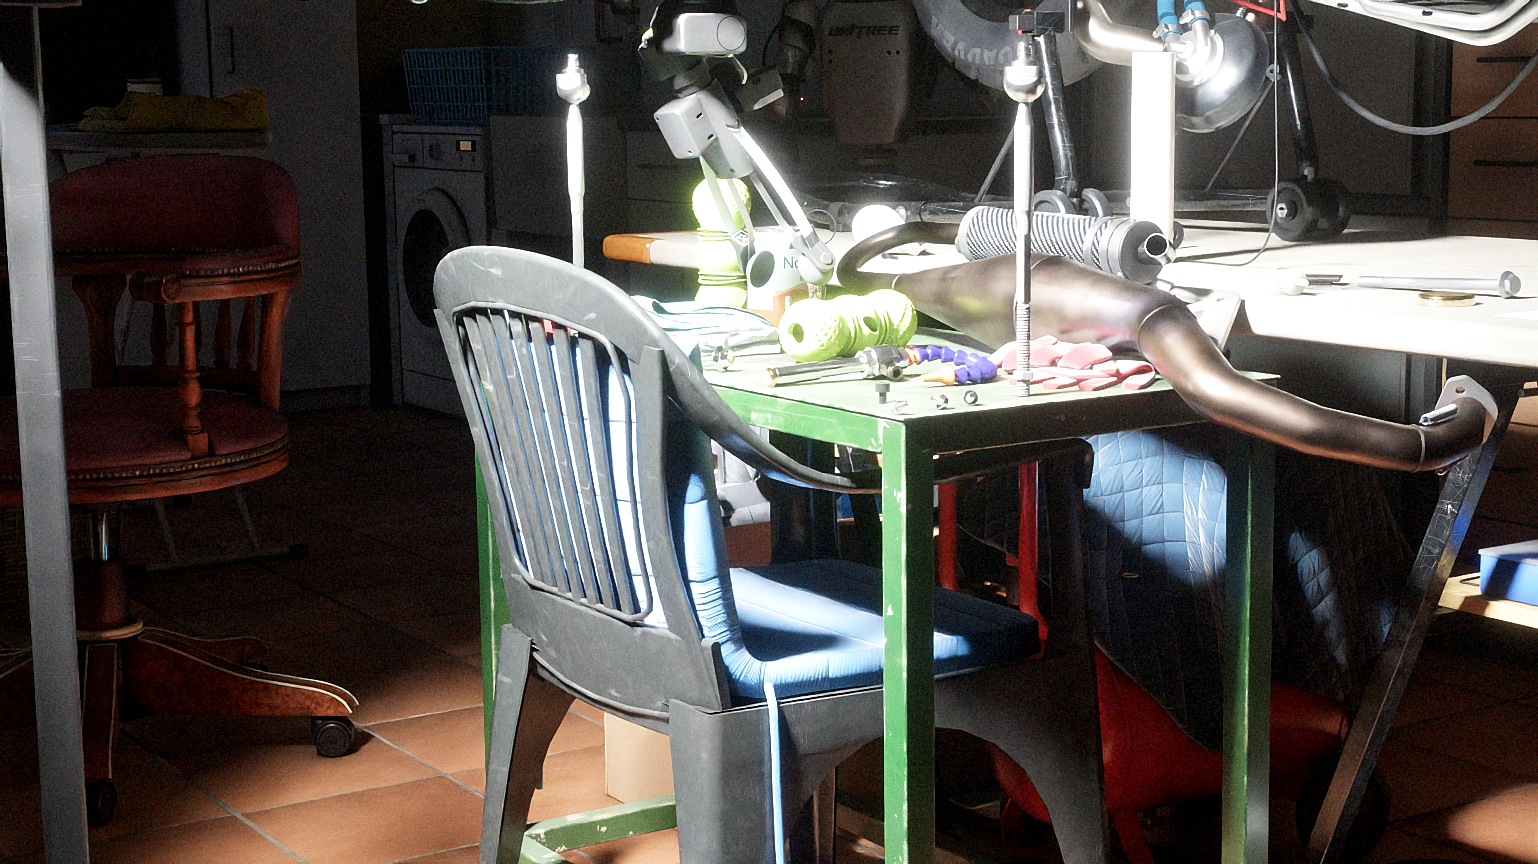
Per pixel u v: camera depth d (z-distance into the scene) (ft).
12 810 10.399
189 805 10.424
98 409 10.671
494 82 21.196
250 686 11.085
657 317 7.607
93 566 11.002
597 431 6.765
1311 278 7.639
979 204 9.391
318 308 22.685
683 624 6.732
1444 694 11.989
